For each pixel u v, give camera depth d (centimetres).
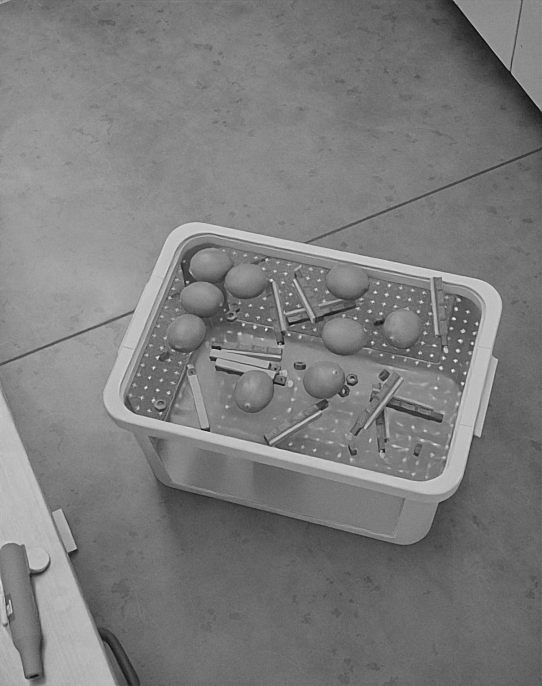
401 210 238.2
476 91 253.6
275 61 261.1
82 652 107.5
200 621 196.3
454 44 261.0
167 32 267.4
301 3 270.1
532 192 238.9
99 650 107.5
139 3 272.7
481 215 236.6
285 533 203.6
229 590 198.8
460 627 193.7
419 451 182.5
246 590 198.7
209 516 205.9
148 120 254.1
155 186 244.6
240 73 259.8
